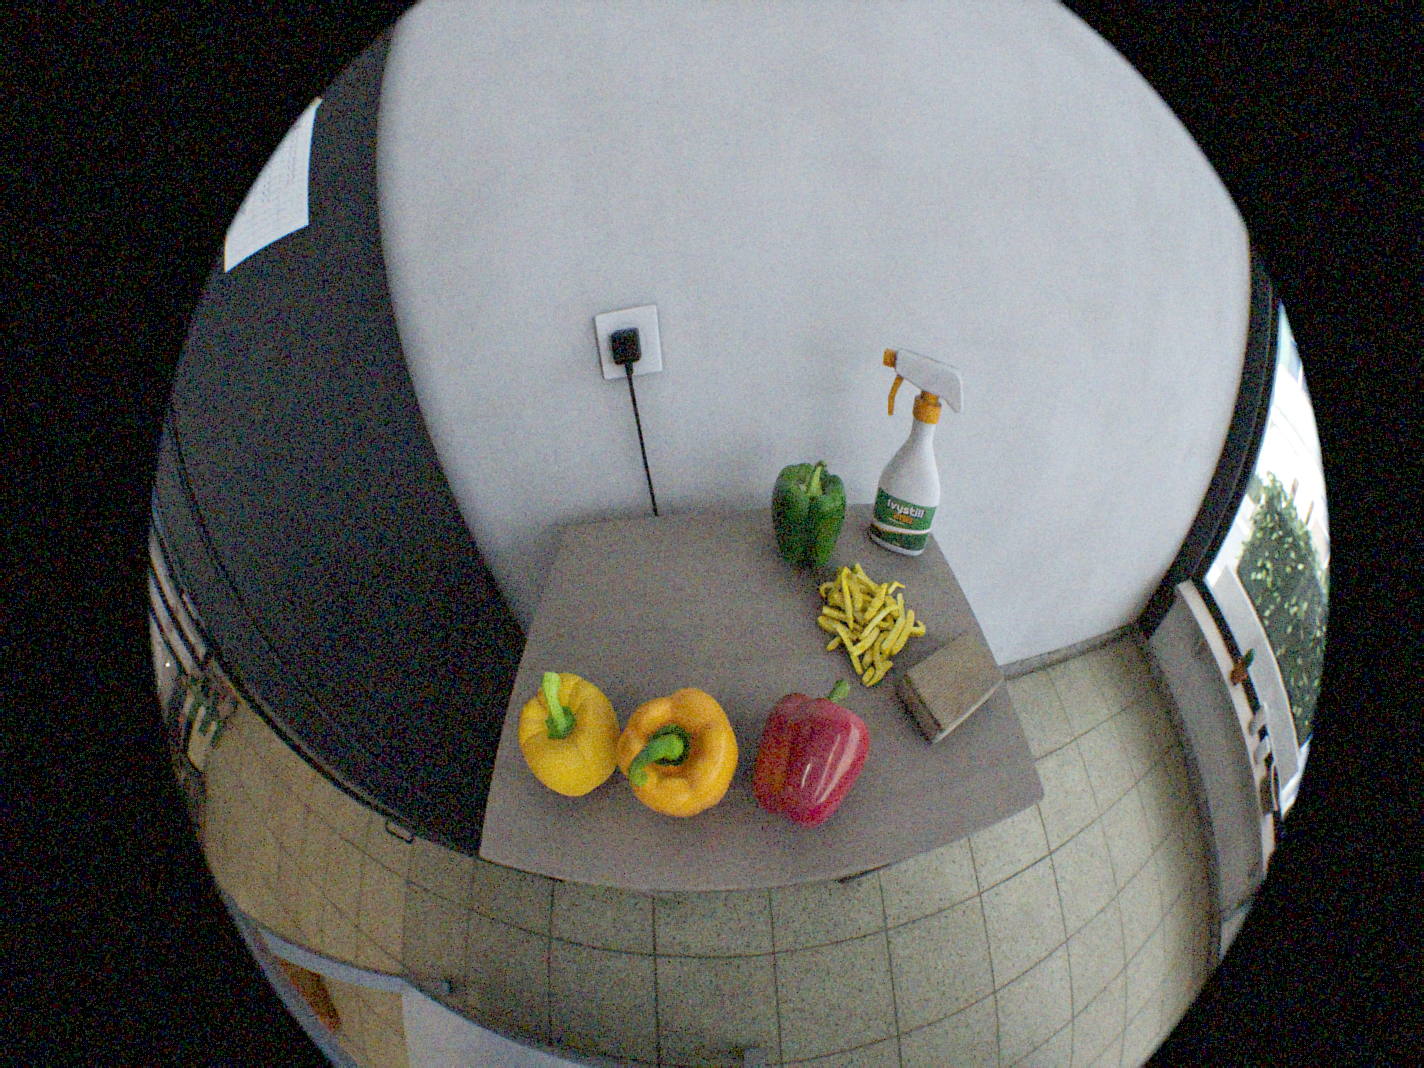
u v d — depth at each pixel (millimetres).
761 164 298
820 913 718
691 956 652
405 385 365
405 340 352
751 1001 569
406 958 436
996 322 411
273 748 678
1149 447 515
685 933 694
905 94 210
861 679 349
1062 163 200
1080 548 734
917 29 123
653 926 702
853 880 714
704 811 274
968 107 198
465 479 527
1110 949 344
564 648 382
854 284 398
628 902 740
